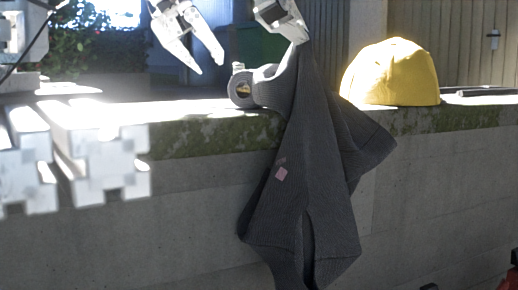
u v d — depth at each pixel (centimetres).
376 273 80.0
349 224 62.9
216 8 885.2
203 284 62.5
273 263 61.0
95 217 53.1
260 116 58.9
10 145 19.0
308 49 60.0
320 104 60.3
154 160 53.0
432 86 75.1
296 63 60.8
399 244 81.6
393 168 76.7
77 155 20.2
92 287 54.5
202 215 60.3
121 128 21.2
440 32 426.8
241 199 62.8
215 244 62.1
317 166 60.3
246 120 57.8
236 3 778.6
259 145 59.5
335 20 566.0
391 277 82.4
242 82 63.7
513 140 94.8
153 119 53.1
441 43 425.7
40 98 31.8
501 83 372.6
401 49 76.3
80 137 20.1
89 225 52.9
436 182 83.4
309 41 60.2
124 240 55.5
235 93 63.4
